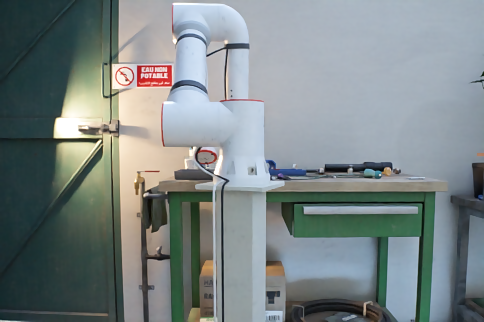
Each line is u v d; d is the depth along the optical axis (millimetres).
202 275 1773
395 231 1482
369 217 1478
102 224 2143
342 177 1611
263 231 1138
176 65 1177
